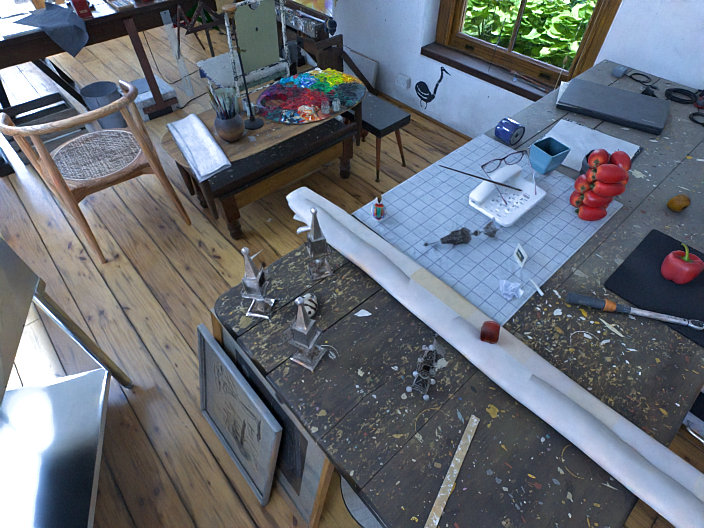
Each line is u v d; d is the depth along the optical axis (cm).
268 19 229.9
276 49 245.6
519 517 71.3
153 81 285.4
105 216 233.7
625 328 96.4
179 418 158.0
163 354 176.0
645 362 90.6
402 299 98.8
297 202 121.4
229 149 181.9
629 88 174.2
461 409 83.9
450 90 274.5
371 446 79.2
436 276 106.8
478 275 107.0
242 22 220.7
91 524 122.6
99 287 200.1
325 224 114.3
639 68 188.6
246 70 240.9
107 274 205.5
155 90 289.6
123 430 155.1
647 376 88.4
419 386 84.7
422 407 84.2
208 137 184.2
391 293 100.9
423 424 81.9
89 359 174.6
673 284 104.4
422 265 109.3
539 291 102.6
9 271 104.8
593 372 89.1
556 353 92.1
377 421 82.3
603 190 110.4
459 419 82.5
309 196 122.6
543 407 80.8
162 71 355.8
